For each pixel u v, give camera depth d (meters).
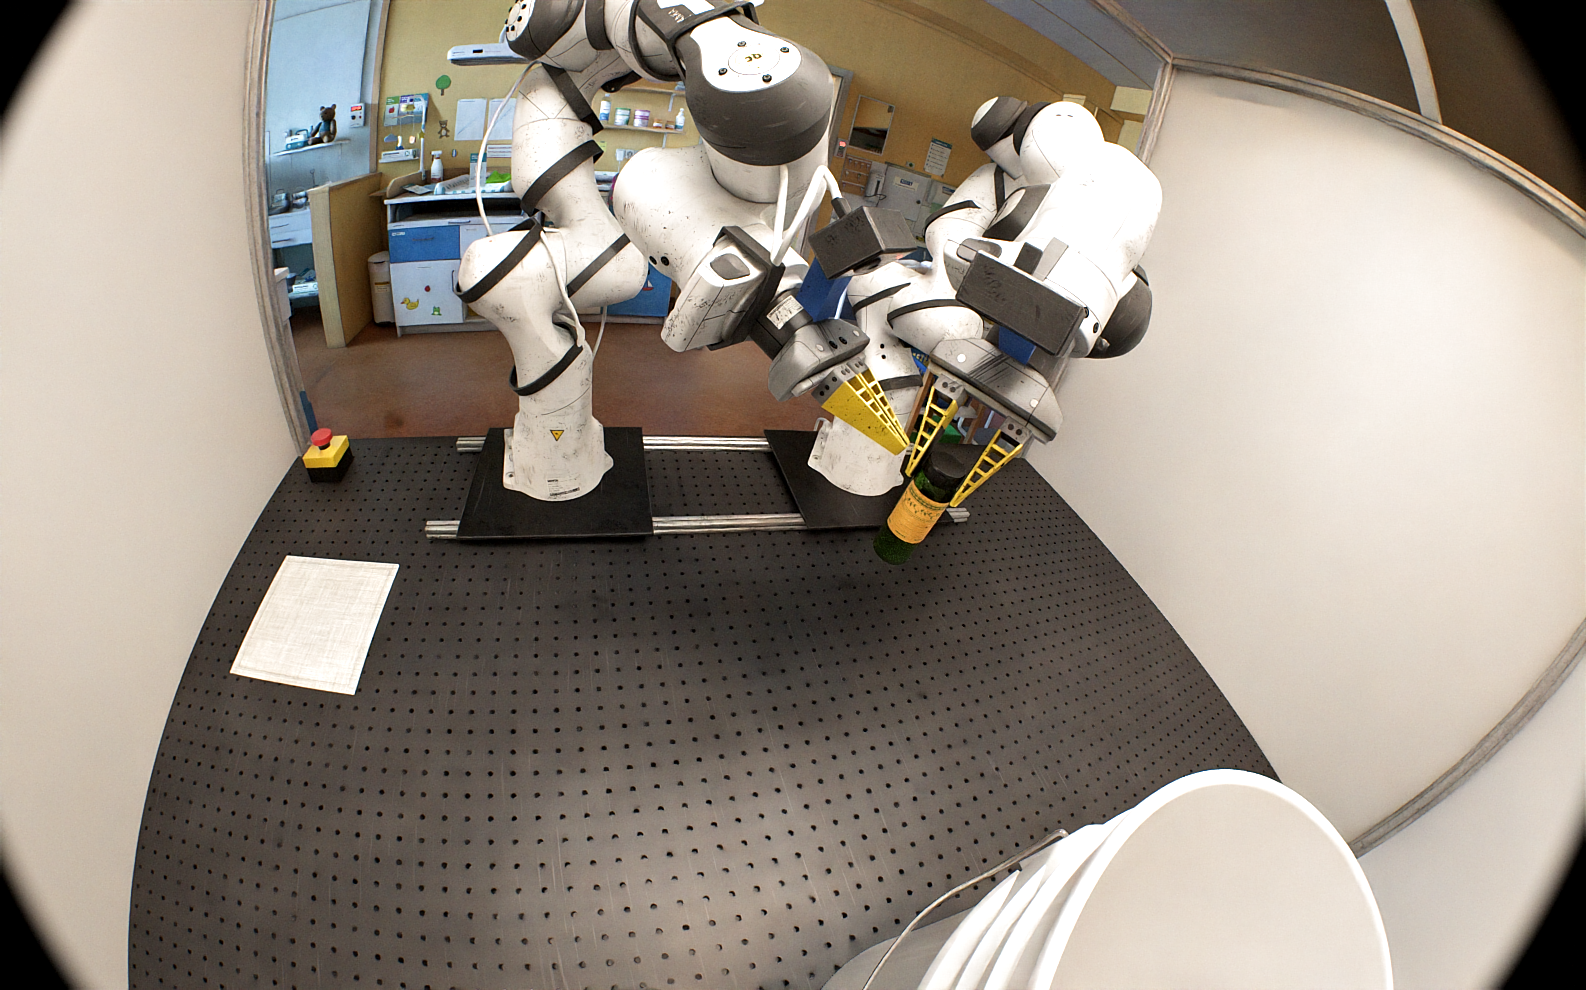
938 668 0.666
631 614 0.635
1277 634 0.607
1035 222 0.333
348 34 1.603
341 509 0.627
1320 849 0.141
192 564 0.377
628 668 0.571
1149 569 0.895
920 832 0.472
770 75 0.248
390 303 2.594
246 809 0.267
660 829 0.429
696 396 2.628
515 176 0.504
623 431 0.915
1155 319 0.850
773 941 0.358
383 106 2.076
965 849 0.459
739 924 0.367
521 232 0.521
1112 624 0.804
